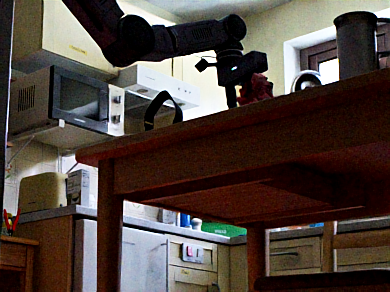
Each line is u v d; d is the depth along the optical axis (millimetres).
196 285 3867
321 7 4640
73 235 3437
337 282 2079
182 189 1985
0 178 1279
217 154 1774
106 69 4086
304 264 3731
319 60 4787
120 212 2007
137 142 1886
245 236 3989
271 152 1668
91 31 1793
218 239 3996
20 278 3606
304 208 2135
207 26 1917
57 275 3422
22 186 3774
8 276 3675
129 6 4249
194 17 5071
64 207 3463
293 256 3791
